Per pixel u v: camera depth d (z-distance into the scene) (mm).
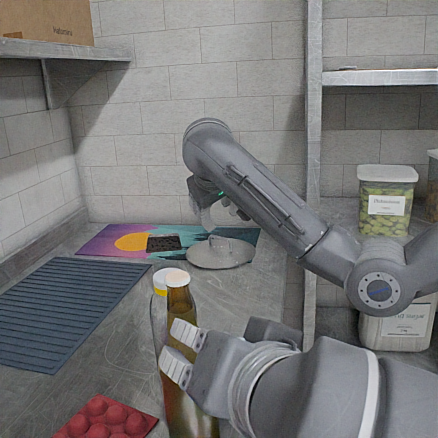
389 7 963
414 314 993
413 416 155
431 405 159
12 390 599
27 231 1052
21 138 1019
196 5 1052
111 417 526
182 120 1170
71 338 717
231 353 258
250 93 1106
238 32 1056
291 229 599
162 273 523
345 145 1104
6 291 902
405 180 803
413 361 1002
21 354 678
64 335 732
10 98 971
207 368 269
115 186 1287
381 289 554
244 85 1102
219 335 279
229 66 1092
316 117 746
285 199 606
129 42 1121
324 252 584
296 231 597
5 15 789
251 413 218
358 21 989
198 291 877
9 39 633
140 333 737
